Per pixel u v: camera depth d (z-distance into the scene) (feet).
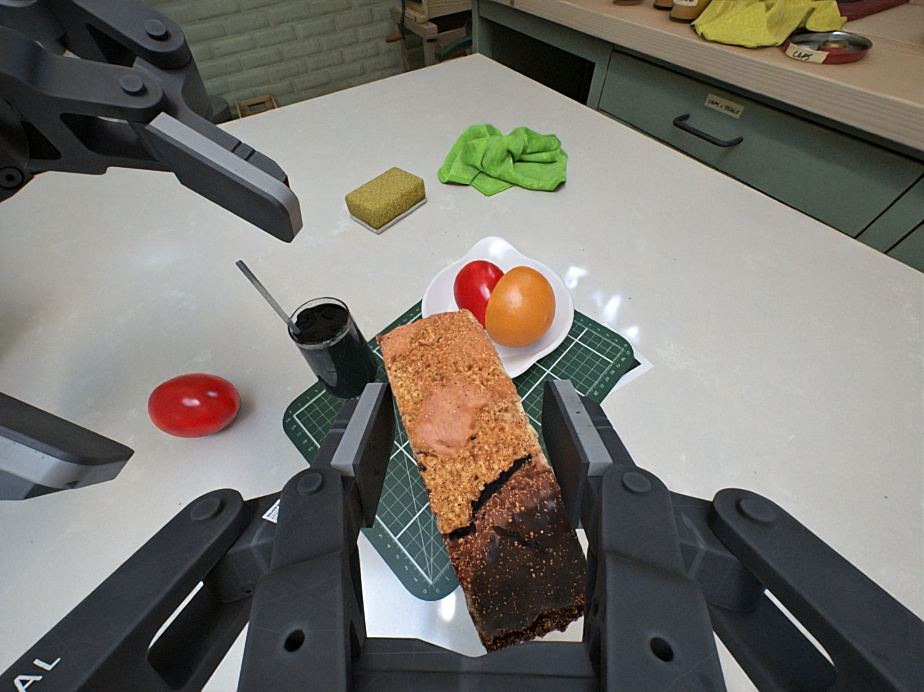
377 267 1.473
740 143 2.104
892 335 1.114
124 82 0.282
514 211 1.628
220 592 0.225
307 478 0.236
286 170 2.003
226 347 1.282
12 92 0.262
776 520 0.198
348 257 1.524
